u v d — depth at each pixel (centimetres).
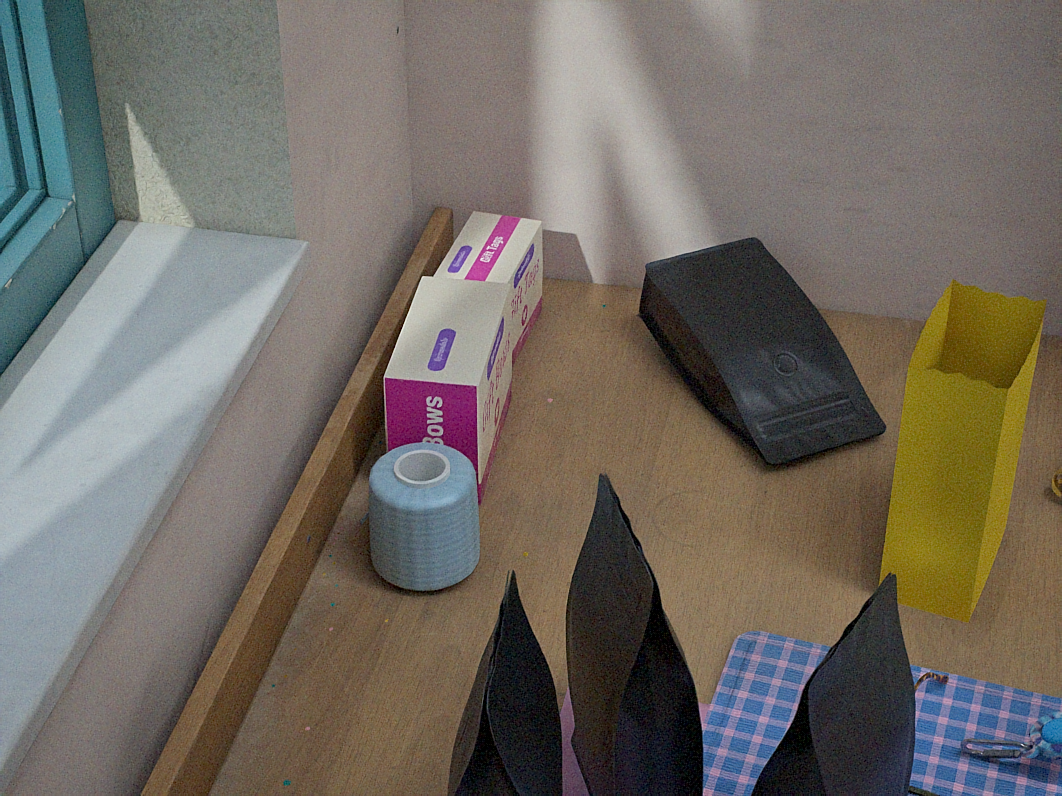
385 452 152.3
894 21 152.9
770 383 152.9
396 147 164.4
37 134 132.1
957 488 131.3
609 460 151.5
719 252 162.3
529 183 168.3
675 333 158.9
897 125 157.9
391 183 164.2
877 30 153.7
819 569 141.0
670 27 157.2
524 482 149.3
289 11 132.1
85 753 112.3
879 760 107.9
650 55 159.0
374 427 153.2
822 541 143.6
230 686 125.0
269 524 141.9
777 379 153.2
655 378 160.4
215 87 134.1
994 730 127.4
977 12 151.1
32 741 101.6
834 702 103.5
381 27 155.2
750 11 155.0
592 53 160.0
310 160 140.9
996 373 137.5
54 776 108.2
